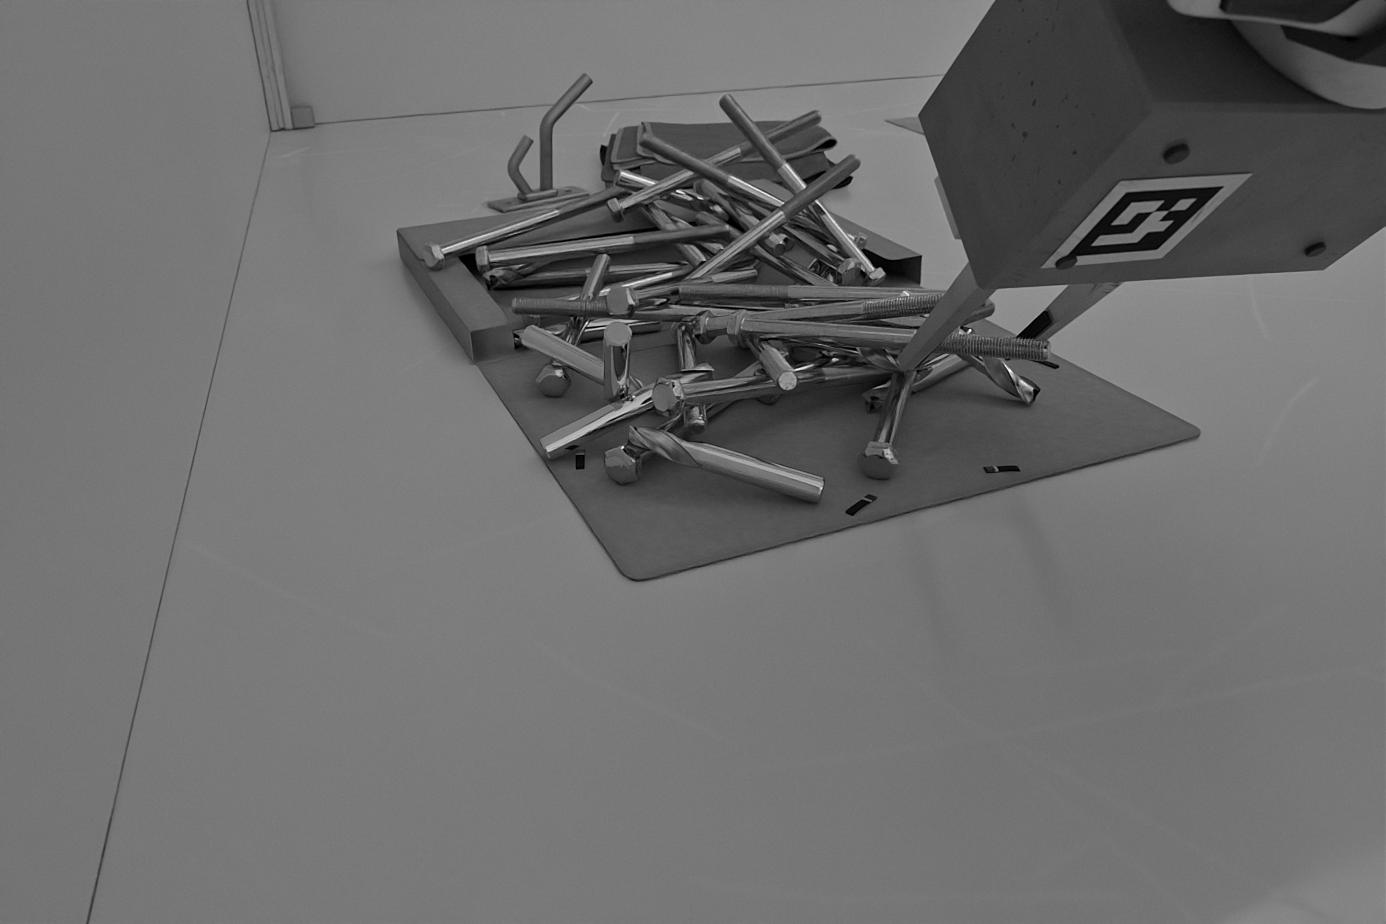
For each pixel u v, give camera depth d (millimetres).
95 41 387
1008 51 297
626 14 1111
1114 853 259
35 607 247
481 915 248
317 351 551
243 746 299
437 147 965
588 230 660
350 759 294
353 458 448
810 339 469
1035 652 326
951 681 316
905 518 396
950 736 296
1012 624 339
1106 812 271
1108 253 316
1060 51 278
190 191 541
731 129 885
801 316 489
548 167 785
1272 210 314
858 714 305
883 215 739
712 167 605
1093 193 283
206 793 284
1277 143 279
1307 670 316
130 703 309
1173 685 312
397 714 309
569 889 254
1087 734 295
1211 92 259
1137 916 243
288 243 719
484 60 1093
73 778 254
